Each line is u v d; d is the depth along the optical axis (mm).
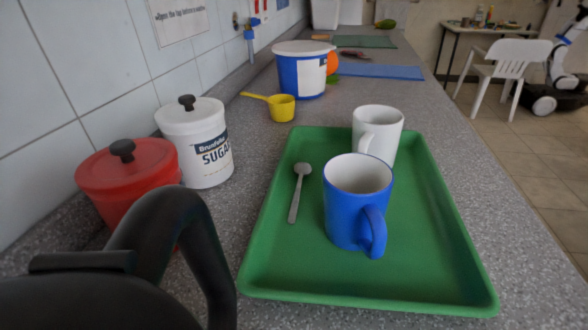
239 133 592
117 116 397
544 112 2759
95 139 364
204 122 382
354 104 722
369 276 308
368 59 1108
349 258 328
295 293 263
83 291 69
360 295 289
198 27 584
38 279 73
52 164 311
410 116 662
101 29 361
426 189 429
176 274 312
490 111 2868
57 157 316
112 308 65
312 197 418
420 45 3460
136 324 62
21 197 282
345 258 328
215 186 444
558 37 2613
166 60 495
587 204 1698
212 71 665
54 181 315
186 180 428
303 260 325
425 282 301
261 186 444
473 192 431
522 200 415
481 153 526
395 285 299
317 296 261
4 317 61
